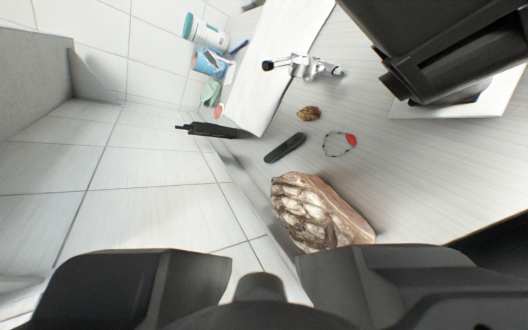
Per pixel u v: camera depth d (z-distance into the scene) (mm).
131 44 696
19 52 343
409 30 89
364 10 85
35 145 351
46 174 297
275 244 307
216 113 729
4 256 185
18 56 342
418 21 85
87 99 660
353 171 265
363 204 250
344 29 299
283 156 394
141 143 500
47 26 576
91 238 229
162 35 717
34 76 399
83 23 605
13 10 528
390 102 234
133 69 757
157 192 344
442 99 166
